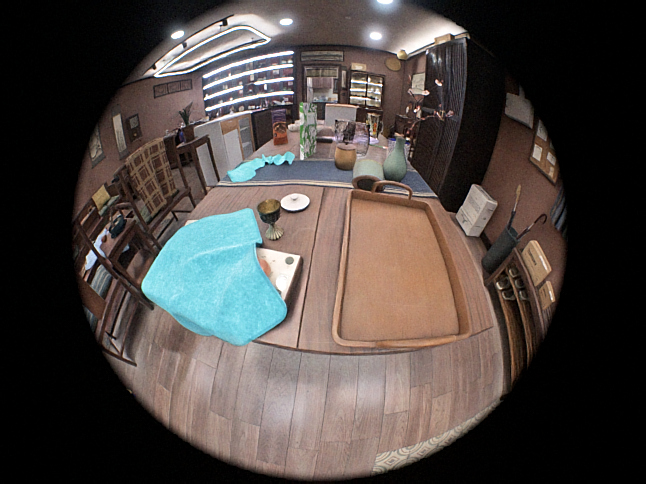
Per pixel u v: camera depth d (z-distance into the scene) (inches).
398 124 155.94
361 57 106.60
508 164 32.21
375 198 15.81
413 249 11.61
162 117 85.64
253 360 27.19
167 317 29.87
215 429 11.75
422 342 5.17
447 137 48.97
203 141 49.05
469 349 24.22
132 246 43.61
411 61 86.54
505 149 31.75
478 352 22.50
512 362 11.77
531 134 14.30
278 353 29.01
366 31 59.05
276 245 12.15
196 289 8.92
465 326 6.45
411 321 7.79
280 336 7.63
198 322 7.55
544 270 12.54
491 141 37.16
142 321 25.92
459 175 52.68
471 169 49.11
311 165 22.48
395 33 50.85
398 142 15.75
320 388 23.72
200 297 8.61
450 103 40.11
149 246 31.27
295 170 21.27
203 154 60.68
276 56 109.51
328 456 10.46
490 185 45.69
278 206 11.72
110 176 48.58
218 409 16.47
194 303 8.11
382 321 7.98
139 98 45.95
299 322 8.26
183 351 24.65
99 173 35.37
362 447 11.85
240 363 26.19
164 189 35.57
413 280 9.73
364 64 104.88
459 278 8.64
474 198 48.21
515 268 26.91
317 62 116.43
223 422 14.11
